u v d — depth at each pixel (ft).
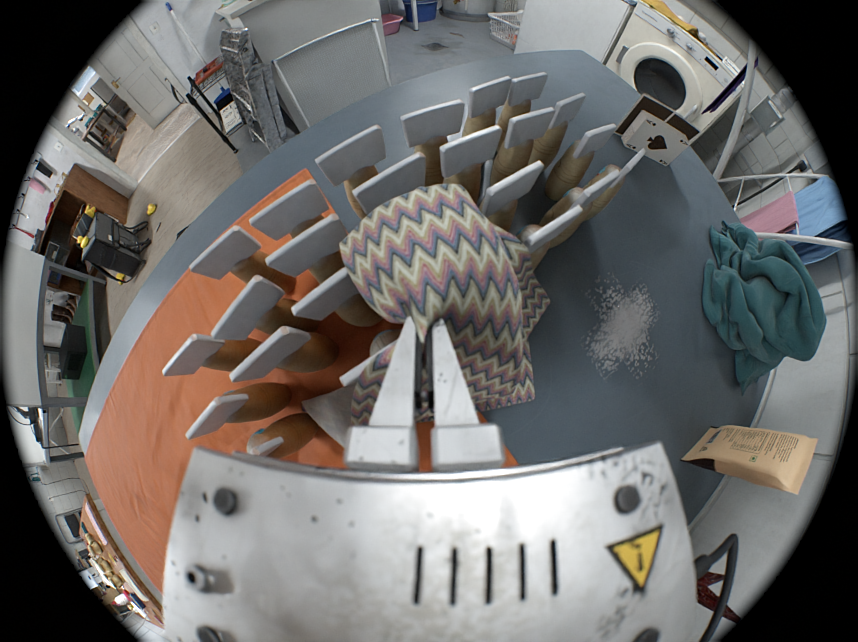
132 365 0.685
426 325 0.290
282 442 0.429
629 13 1.268
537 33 3.117
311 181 0.405
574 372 0.677
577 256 0.722
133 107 2.845
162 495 0.603
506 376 0.441
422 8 4.035
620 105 0.846
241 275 0.502
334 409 0.618
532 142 0.520
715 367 0.662
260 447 0.358
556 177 0.636
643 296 0.701
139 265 3.478
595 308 0.700
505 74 0.853
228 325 0.384
